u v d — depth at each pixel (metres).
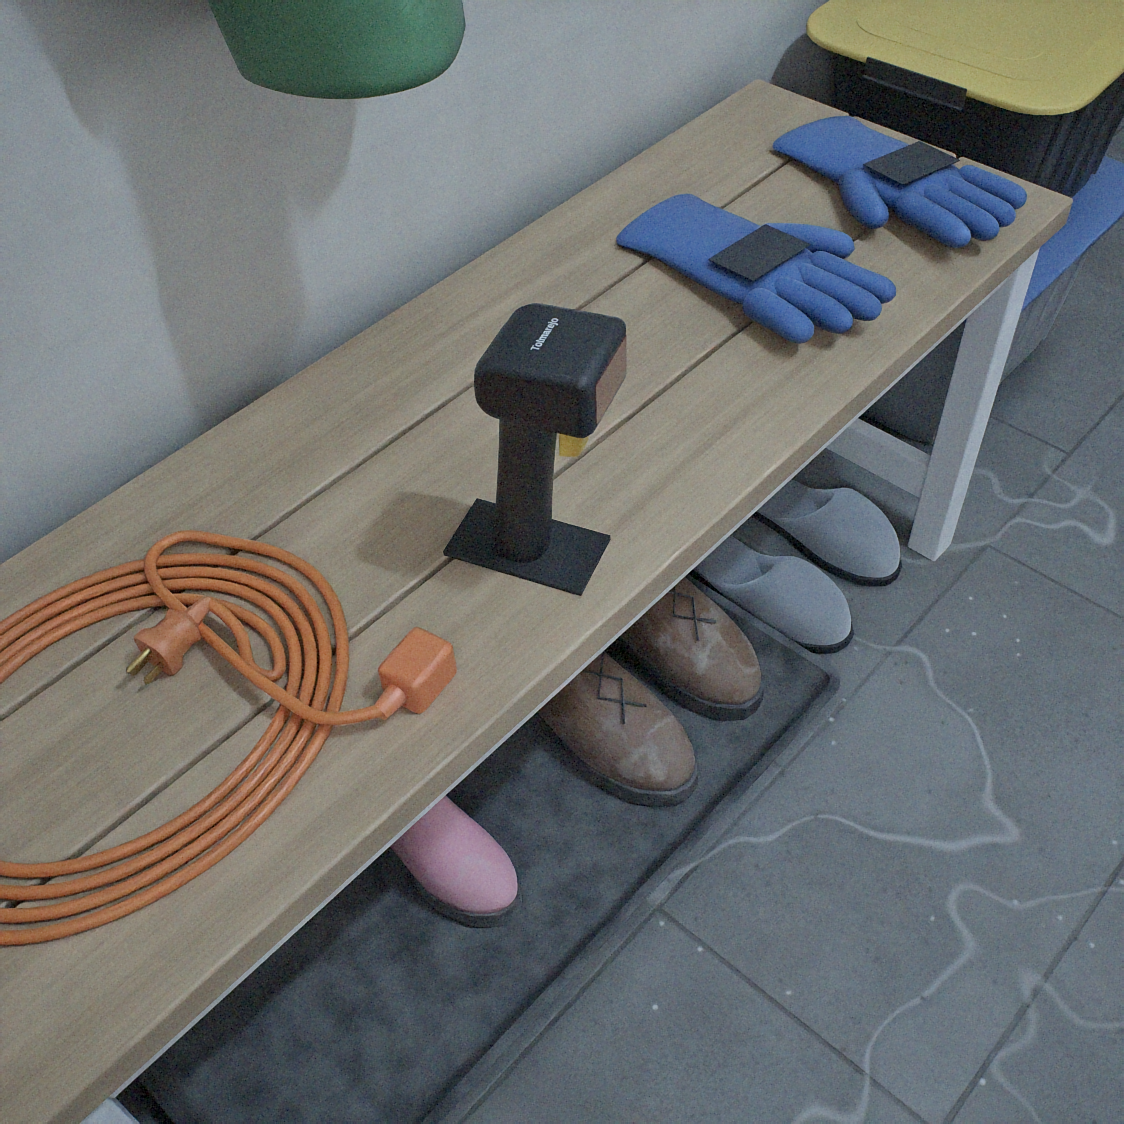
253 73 0.735
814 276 0.987
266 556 0.853
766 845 1.197
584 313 0.711
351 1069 1.067
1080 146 1.335
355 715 0.736
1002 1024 1.074
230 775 0.727
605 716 1.207
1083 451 1.539
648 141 1.229
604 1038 1.080
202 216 0.872
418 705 0.751
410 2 0.671
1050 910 1.141
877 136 1.140
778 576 1.337
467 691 0.770
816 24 1.265
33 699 0.779
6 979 0.657
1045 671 1.320
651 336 0.996
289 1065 1.071
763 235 1.026
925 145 1.111
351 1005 1.105
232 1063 1.074
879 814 1.214
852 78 1.278
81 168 0.784
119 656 0.800
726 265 1.000
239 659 0.768
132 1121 0.699
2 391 0.822
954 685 1.312
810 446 0.922
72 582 0.834
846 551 1.389
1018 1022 1.075
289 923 0.691
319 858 0.698
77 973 0.658
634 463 0.899
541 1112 1.040
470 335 1.006
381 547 0.854
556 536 0.849
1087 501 1.482
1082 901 1.146
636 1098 1.045
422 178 1.018
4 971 0.660
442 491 0.888
